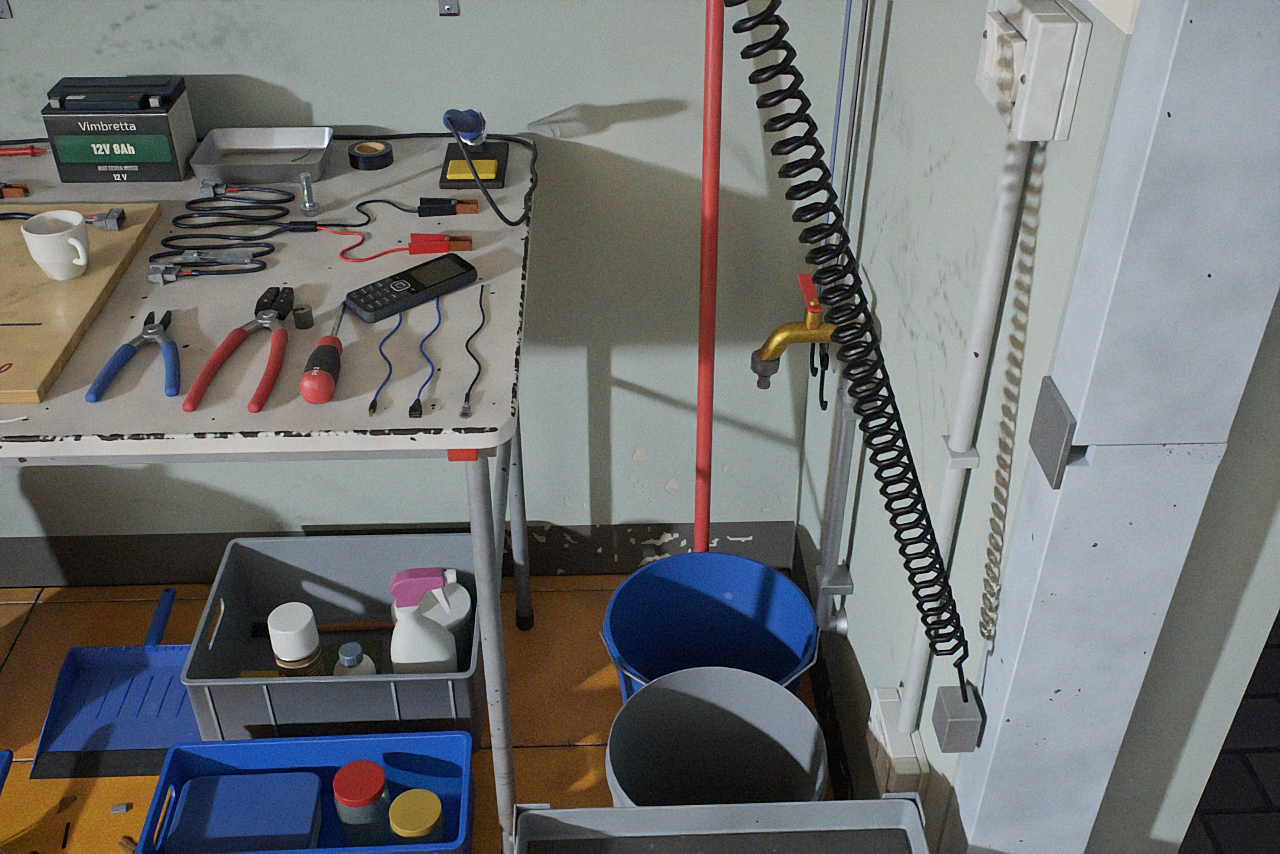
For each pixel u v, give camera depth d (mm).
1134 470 879
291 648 1732
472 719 1763
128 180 1523
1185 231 769
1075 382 854
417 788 1741
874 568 1477
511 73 1616
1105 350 818
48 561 2064
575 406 1926
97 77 1531
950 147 1132
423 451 1144
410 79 1615
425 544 1954
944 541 1123
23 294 1264
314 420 1109
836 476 1510
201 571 2091
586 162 1692
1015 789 1081
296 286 1312
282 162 1578
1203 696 1110
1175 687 1102
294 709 1734
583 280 1798
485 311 1271
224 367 1180
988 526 1042
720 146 1595
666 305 1828
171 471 1967
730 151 1691
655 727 1525
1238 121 728
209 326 1243
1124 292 793
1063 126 845
